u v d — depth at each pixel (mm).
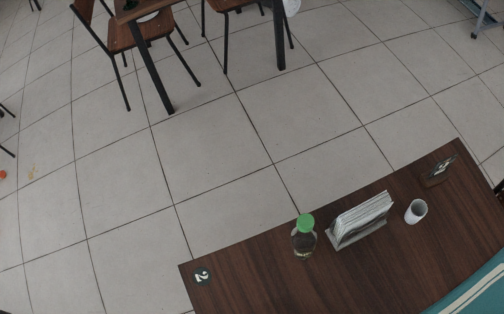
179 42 2251
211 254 734
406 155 1639
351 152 1682
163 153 1788
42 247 1552
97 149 1852
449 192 742
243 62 2075
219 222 1563
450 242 678
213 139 1801
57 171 1804
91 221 1617
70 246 1549
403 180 776
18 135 2011
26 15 3075
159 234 1556
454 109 1756
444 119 1727
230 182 1664
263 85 1960
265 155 1722
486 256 639
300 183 1625
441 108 1768
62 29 2650
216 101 1933
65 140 1920
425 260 667
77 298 1397
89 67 2256
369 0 2347
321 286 673
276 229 751
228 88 1974
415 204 707
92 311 1361
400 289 643
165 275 1448
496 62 1939
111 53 1628
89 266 1487
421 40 2077
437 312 596
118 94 2059
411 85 1872
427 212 725
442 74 1902
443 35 2100
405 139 1688
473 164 771
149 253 1509
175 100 1971
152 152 1799
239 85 1978
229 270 711
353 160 1658
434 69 1928
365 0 2349
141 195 1672
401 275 659
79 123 1976
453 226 696
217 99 1940
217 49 2164
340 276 679
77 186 1736
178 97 1980
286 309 655
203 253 1492
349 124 1768
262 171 1678
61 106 2085
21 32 2852
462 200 726
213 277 706
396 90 1860
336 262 696
